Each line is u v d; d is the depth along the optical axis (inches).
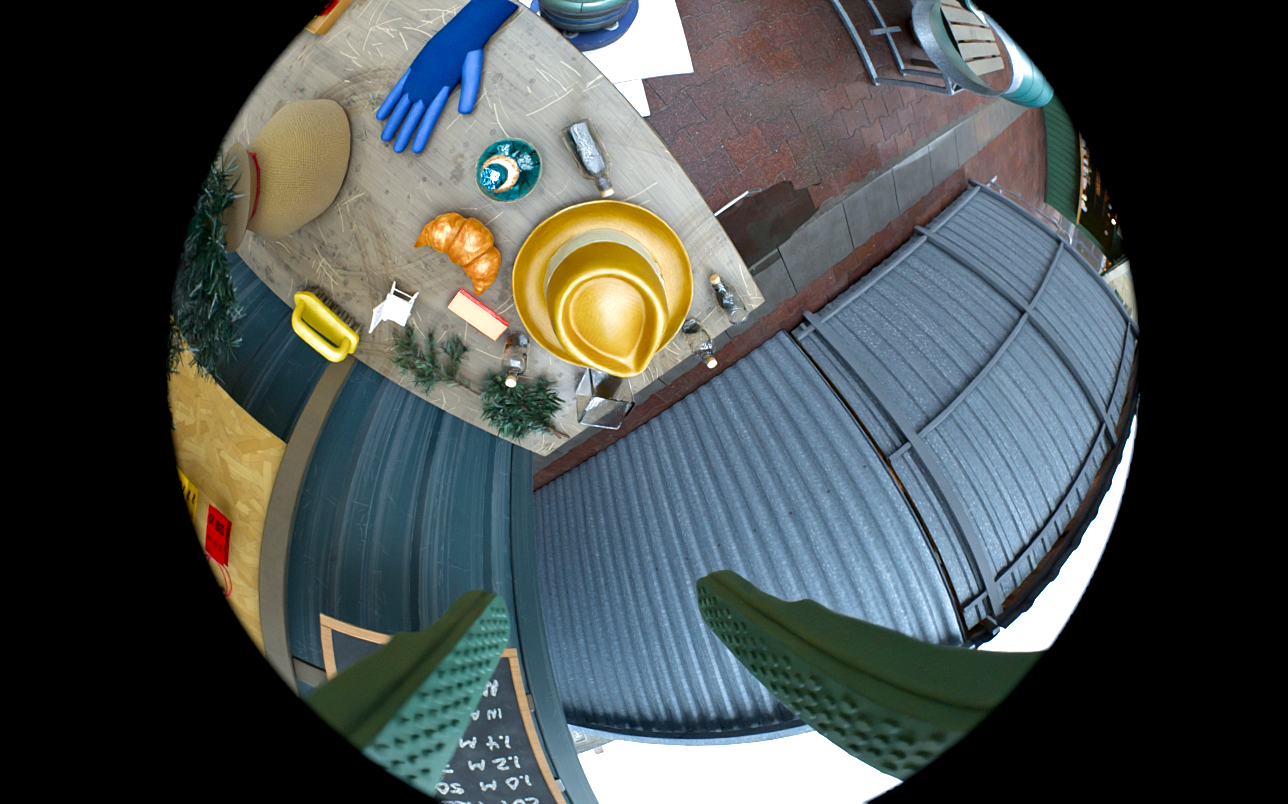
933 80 24.13
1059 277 18.99
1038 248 25.02
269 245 6.30
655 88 31.14
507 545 25.03
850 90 31.51
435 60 5.49
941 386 40.94
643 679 42.00
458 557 20.16
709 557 52.92
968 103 24.98
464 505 24.51
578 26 8.66
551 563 75.91
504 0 4.38
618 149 11.97
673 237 15.49
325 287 10.70
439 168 9.91
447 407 20.21
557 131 10.64
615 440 86.80
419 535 17.99
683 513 62.11
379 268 11.86
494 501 27.38
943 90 15.89
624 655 48.15
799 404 59.41
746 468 59.66
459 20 4.36
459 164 10.19
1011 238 32.93
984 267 39.47
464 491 25.55
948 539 27.45
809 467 51.12
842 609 32.33
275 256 7.08
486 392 20.25
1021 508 18.10
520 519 28.19
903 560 30.53
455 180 10.65
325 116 3.60
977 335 37.54
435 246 11.16
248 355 8.07
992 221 38.65
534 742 6.48
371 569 12.25
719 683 34.37
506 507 28.18
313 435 9.43
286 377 12.30
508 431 23.24
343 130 5.27
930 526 31.29
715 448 66.54
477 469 28.71
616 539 68.24
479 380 18.51
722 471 62.11
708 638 42.54
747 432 63.75
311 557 7.86
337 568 9.30
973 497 27.52
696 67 29.22
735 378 72.64
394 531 16.39
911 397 44.67
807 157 42.12
